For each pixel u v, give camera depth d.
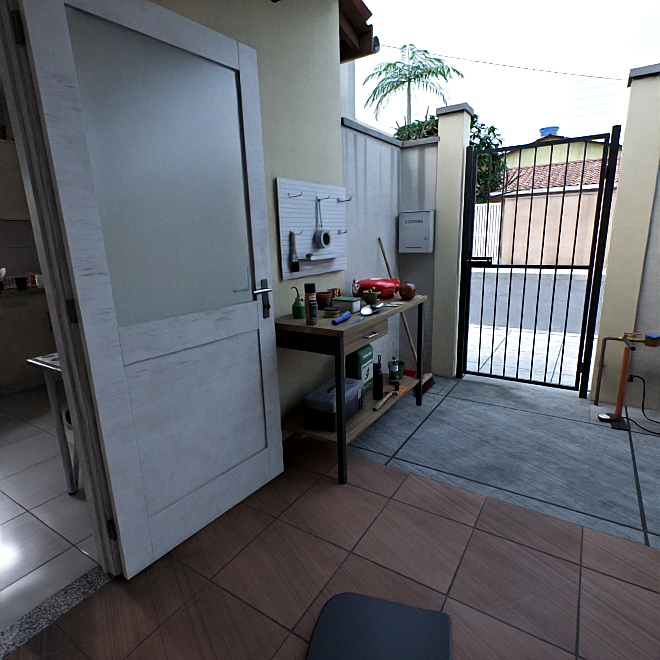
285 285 2.340
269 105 2.084
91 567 1.669
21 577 1.635
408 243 3.496
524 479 2.154
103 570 1.642
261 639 1.349
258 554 1.705
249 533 1.826
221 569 1.637
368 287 2.735
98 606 1.492
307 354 2.599
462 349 3.561
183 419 1.718
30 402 3.408
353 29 2.850
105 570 1.631
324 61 2.439
